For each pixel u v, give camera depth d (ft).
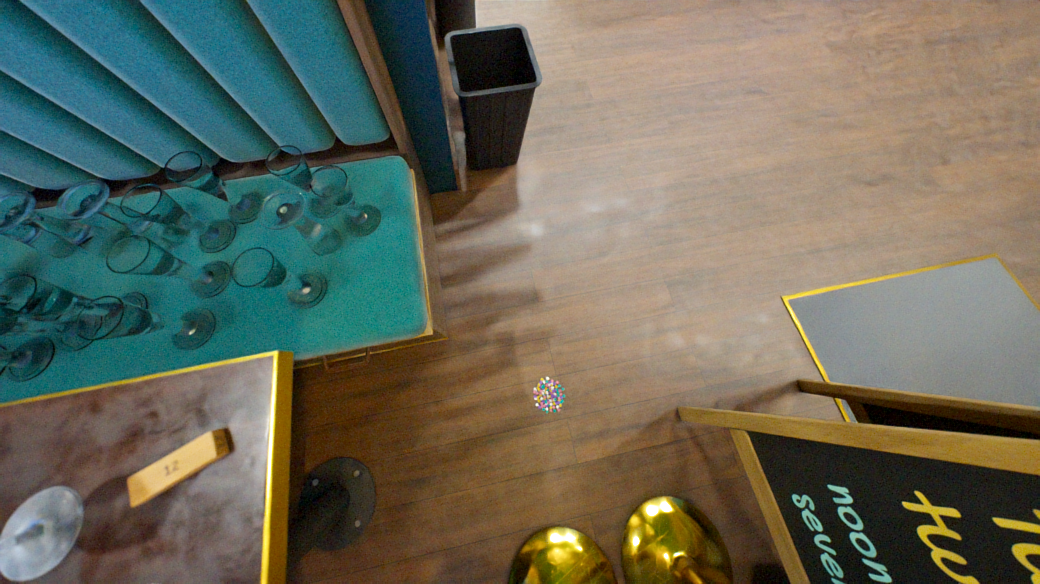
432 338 2.984
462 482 2.991
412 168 2.805
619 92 4.760
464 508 2.919
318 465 3.031
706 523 2.826
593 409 3.221
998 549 1.485
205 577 0.874
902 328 3.524
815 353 3.422
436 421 3.172
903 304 3.621
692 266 3.779
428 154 3.359
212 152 2.288
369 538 2.836
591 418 3.192
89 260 2.159
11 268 2.135
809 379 3.338
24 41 1.414
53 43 1.465
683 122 4.563
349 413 3.192
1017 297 3.660
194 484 0.951
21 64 1.490
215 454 0.937
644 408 3.228
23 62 1.484
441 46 5.084
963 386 3.314
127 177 2.275
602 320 3.543
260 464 0.970
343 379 3.305
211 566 0.883
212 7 1.428
